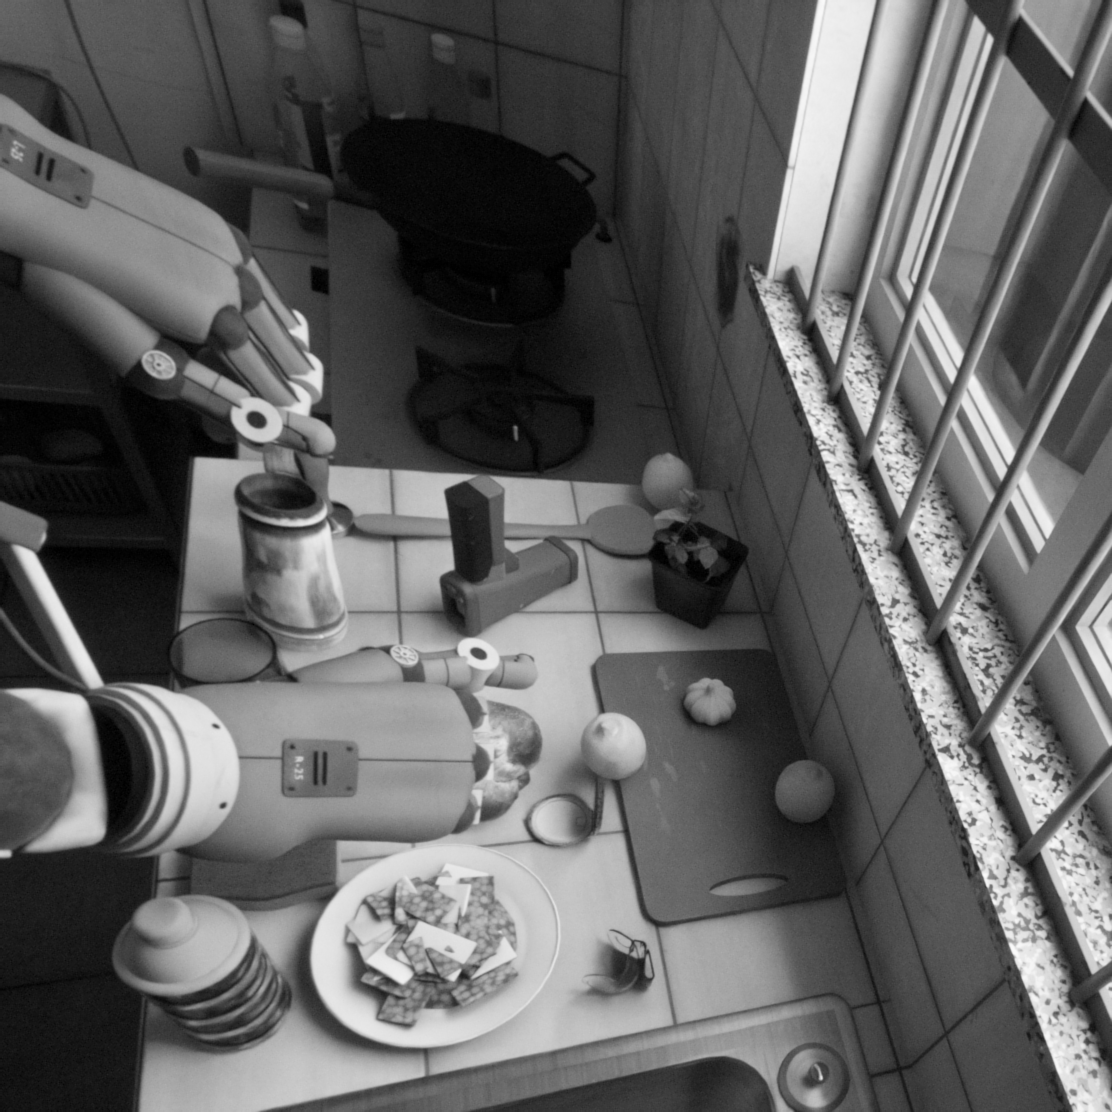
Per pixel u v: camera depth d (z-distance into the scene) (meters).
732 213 1.079
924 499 0.870
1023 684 0.775
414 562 0.965
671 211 1.353
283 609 0.822
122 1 1.281
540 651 0.960
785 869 0.907
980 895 0.655
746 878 0.896
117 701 0.430
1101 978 0.583
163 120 1.405
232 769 0.457
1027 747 0.735
